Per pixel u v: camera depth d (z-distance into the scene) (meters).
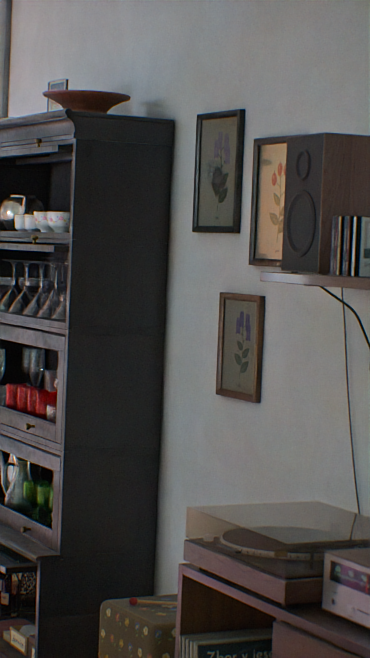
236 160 3.930
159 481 4.346
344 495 3.491
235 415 3.954
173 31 4.305
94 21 4.804
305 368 3.650
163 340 4.311
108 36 4.706
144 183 4.251
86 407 4.217
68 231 4.416
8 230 4.807
